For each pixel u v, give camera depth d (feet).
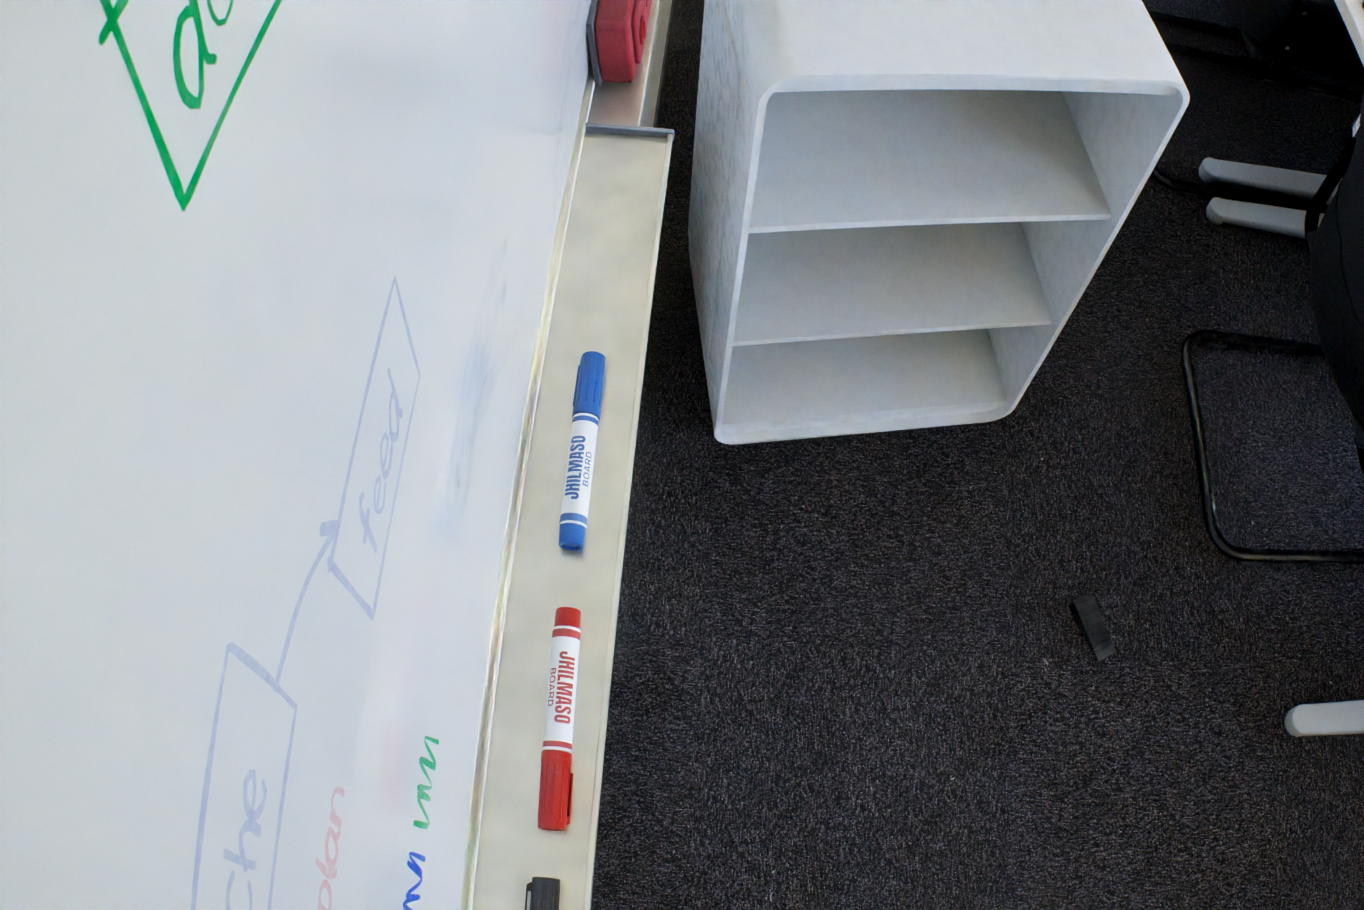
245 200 0.777
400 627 1.396
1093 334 6.752
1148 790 5.473
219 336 0.760
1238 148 7.661
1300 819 5.414
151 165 0.613
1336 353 5.050
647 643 5.684
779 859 5.224
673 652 5.673
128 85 0.563
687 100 7.365
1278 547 6.177
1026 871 5.252
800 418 6.118
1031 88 3.918
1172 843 5.341
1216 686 5.760
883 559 5.985
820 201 4.608
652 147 2.757
